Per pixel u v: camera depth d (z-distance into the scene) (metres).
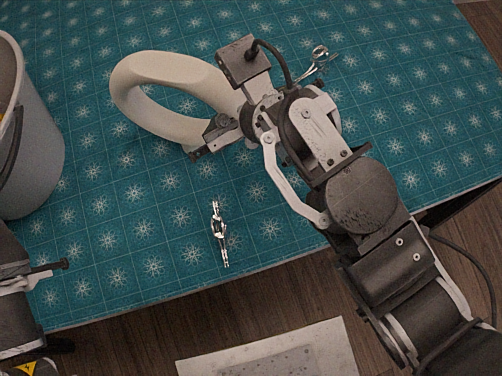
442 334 0.340
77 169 0.704
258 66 0.404
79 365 1.255
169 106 0.741
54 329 0.613
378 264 0.340
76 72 0.773
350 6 0.820
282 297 1.335
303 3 0.822
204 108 0.739
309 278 1.353
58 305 0.626
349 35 0.793
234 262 0.651
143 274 0.645
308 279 1.352
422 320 0.339
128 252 0.656
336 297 1.331
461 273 1.345
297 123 0.343
